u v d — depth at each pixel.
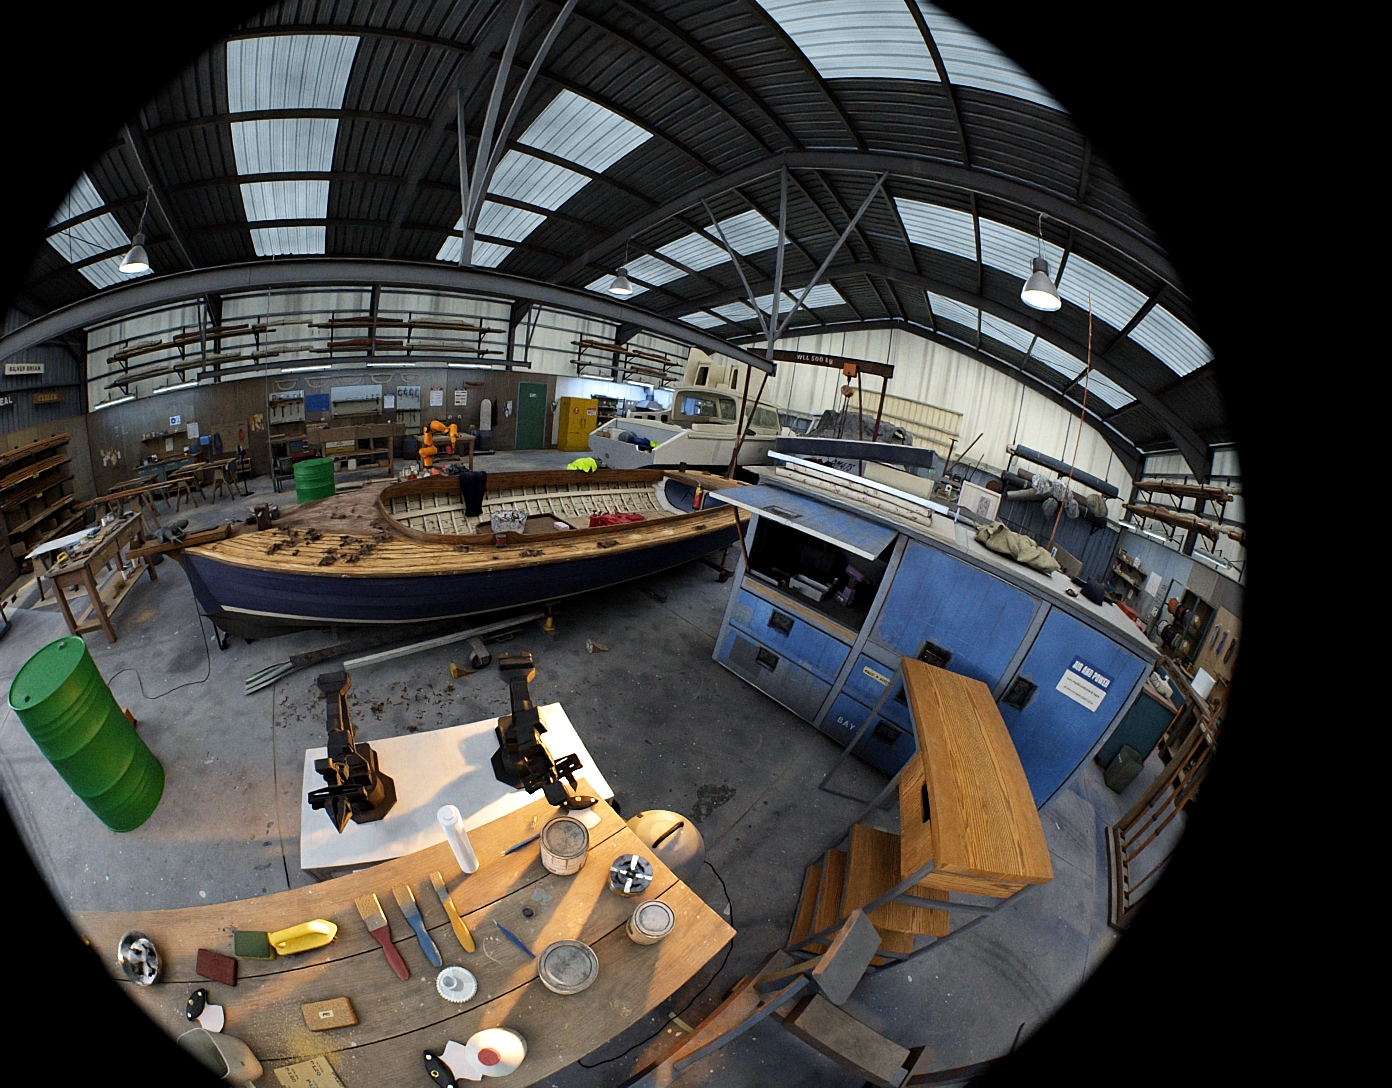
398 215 4.048
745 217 4.997
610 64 1.877
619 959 0.509
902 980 0.611
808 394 10.914
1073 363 3.125
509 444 10.964
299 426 7.078
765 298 8.678
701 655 2.875
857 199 3.471
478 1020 0.344
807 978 0.500
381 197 3.791
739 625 2.537
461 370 9.140
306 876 0.955
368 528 2.019
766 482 2.198
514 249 6.472
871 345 8.745
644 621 3.261
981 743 0.822
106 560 1.542
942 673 1.209
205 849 0.803
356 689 2.067
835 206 3.994
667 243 6.319
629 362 12.446
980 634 1.262
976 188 1.443
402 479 4.051
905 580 1.581
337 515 2.144
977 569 1.259
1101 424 3.609
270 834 1.051
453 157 3.294
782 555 2.827
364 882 0.562
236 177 1.881
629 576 2.694
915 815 0.724
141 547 1.226
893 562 1.635
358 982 0.343
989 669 1.219
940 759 0.800
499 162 3.622
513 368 10.242
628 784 1.769
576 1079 0.460
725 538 3.312
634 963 0.500
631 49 1.630
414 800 0.967
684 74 1.931
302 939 0.362
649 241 6.277
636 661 2.745
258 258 4.006
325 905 0.474
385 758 1.085
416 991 0.369
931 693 1.095
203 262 3.220
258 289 5.113
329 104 1.565
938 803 0.658
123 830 0.555
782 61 1.336
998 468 6.485
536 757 0.780
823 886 1.010
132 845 0.539
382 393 8.107
